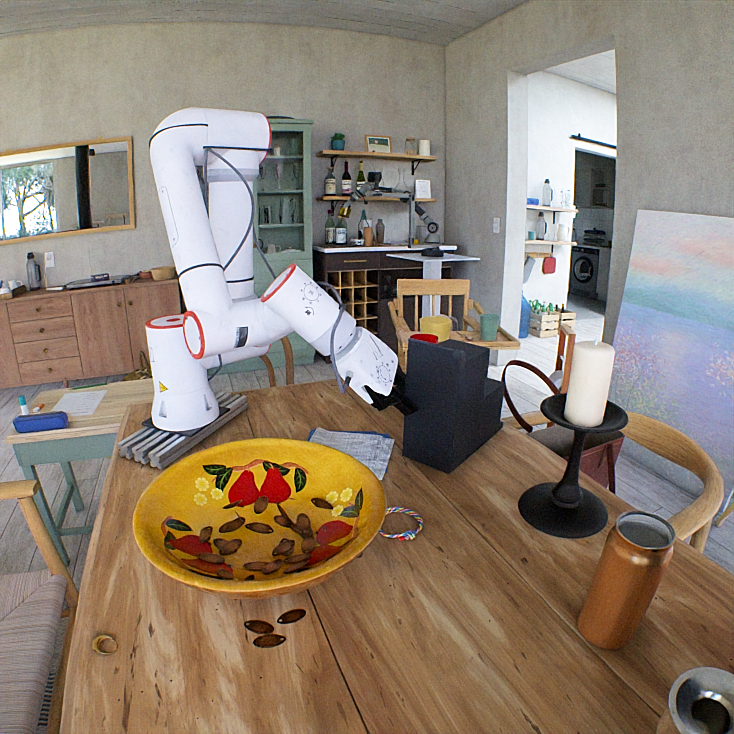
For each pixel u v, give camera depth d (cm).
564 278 492.1
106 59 272.2
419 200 380.3
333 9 288.2
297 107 339.4
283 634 45.6
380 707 36.7
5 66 241.8
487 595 51.3
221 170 80.5
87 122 283.0
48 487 189.0
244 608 49.1
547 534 61.8
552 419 59.6
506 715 34.9
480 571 55.6
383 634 46.0
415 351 77.7
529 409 286.3
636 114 204.4
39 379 286.2
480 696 37.4
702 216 179.1
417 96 371.3
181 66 295.9
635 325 220.8
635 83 199.0
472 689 38.3
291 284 66.8
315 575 42.6
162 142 70.1
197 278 68.9
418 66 362.5
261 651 43.1
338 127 356.6
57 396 155.8
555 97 420.8
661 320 205.0
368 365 73.8
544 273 475.0
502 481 76.4
